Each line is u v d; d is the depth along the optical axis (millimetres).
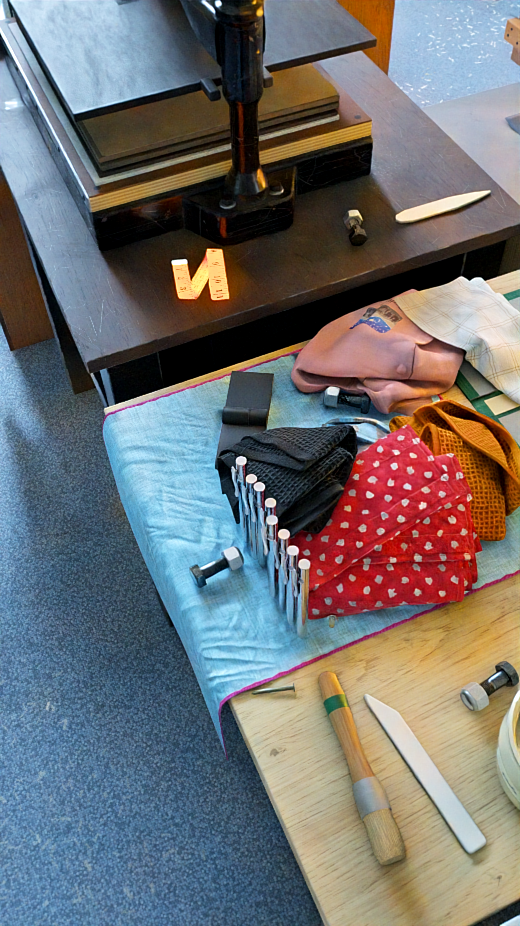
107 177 1083
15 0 1151
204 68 1027
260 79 984
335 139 1159
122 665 1613
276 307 1079
